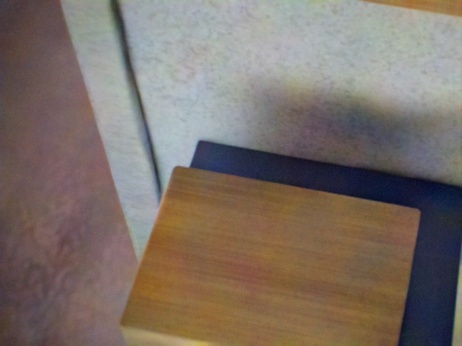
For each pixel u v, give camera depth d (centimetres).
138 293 55.5
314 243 57.2
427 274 66.6
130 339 55.6
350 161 70.9
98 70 66.2
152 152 75.3
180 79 67.2
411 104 64.2
